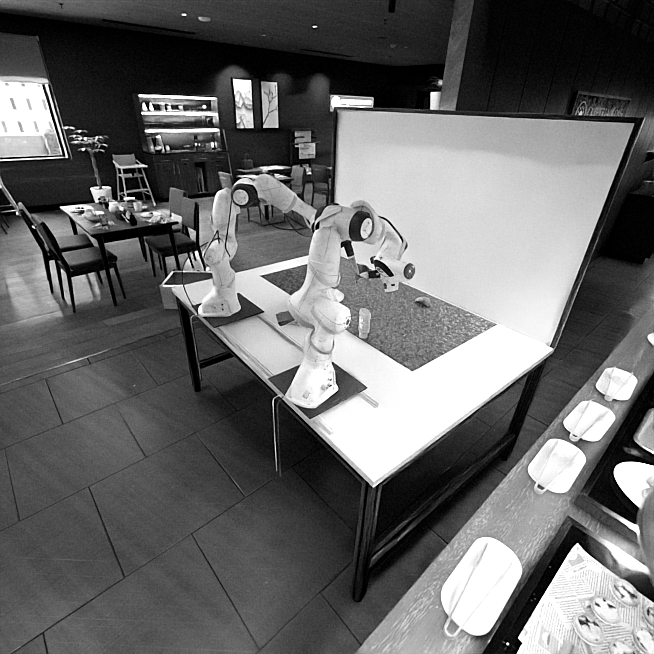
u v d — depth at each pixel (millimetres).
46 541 1788
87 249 3882
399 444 1326
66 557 1729
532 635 772
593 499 1054
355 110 2459
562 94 2826
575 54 2721
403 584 1677
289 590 1641
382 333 1971
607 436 1325
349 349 1835
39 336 3305
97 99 6765
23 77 6027
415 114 2132
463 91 2041
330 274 1295
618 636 778
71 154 6821
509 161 1817
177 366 2998
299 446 2334
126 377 2859
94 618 1531
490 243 2011
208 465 2191
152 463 2191
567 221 1700
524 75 2380
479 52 2004
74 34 6242
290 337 1876
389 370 1698
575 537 958
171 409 2579
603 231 5230
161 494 2021
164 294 3731
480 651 786
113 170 7345
